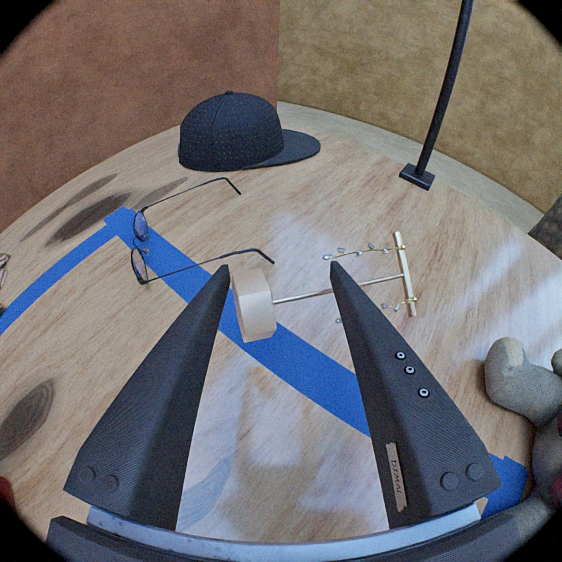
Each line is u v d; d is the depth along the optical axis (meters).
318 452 0.156
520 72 1.282
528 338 0.209
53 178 0.492
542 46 0.916
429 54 1.802
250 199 0.336
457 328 0.221
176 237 0.287
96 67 0.413
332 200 0.342
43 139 0.410
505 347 0.162
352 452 0.155
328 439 0.162
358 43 2.161
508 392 0.145
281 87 3.203
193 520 0.117
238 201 0.333
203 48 0.627
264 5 0.649
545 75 1.100
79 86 0.410
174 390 0.064
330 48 2.390
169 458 0.052
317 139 0.468
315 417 0.173
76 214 0.320
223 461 0.149
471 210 0.361
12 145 0.340
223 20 0.594
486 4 0.997
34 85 0.304
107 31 0.362
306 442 0.161
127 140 0.637
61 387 0.164
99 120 0.521
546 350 0.197
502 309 0.235
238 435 0.162
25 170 0.406
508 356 0.154
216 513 0.123
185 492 0.130
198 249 0.275
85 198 0.348
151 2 0.384
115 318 0.215
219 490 0.134
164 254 0.269
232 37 0.673
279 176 0.377
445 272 0.268
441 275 0.265
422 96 2.205
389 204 0.345
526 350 0.200
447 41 1.572
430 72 1.947
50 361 0.177
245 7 0.607
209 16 0.548
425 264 0.274
